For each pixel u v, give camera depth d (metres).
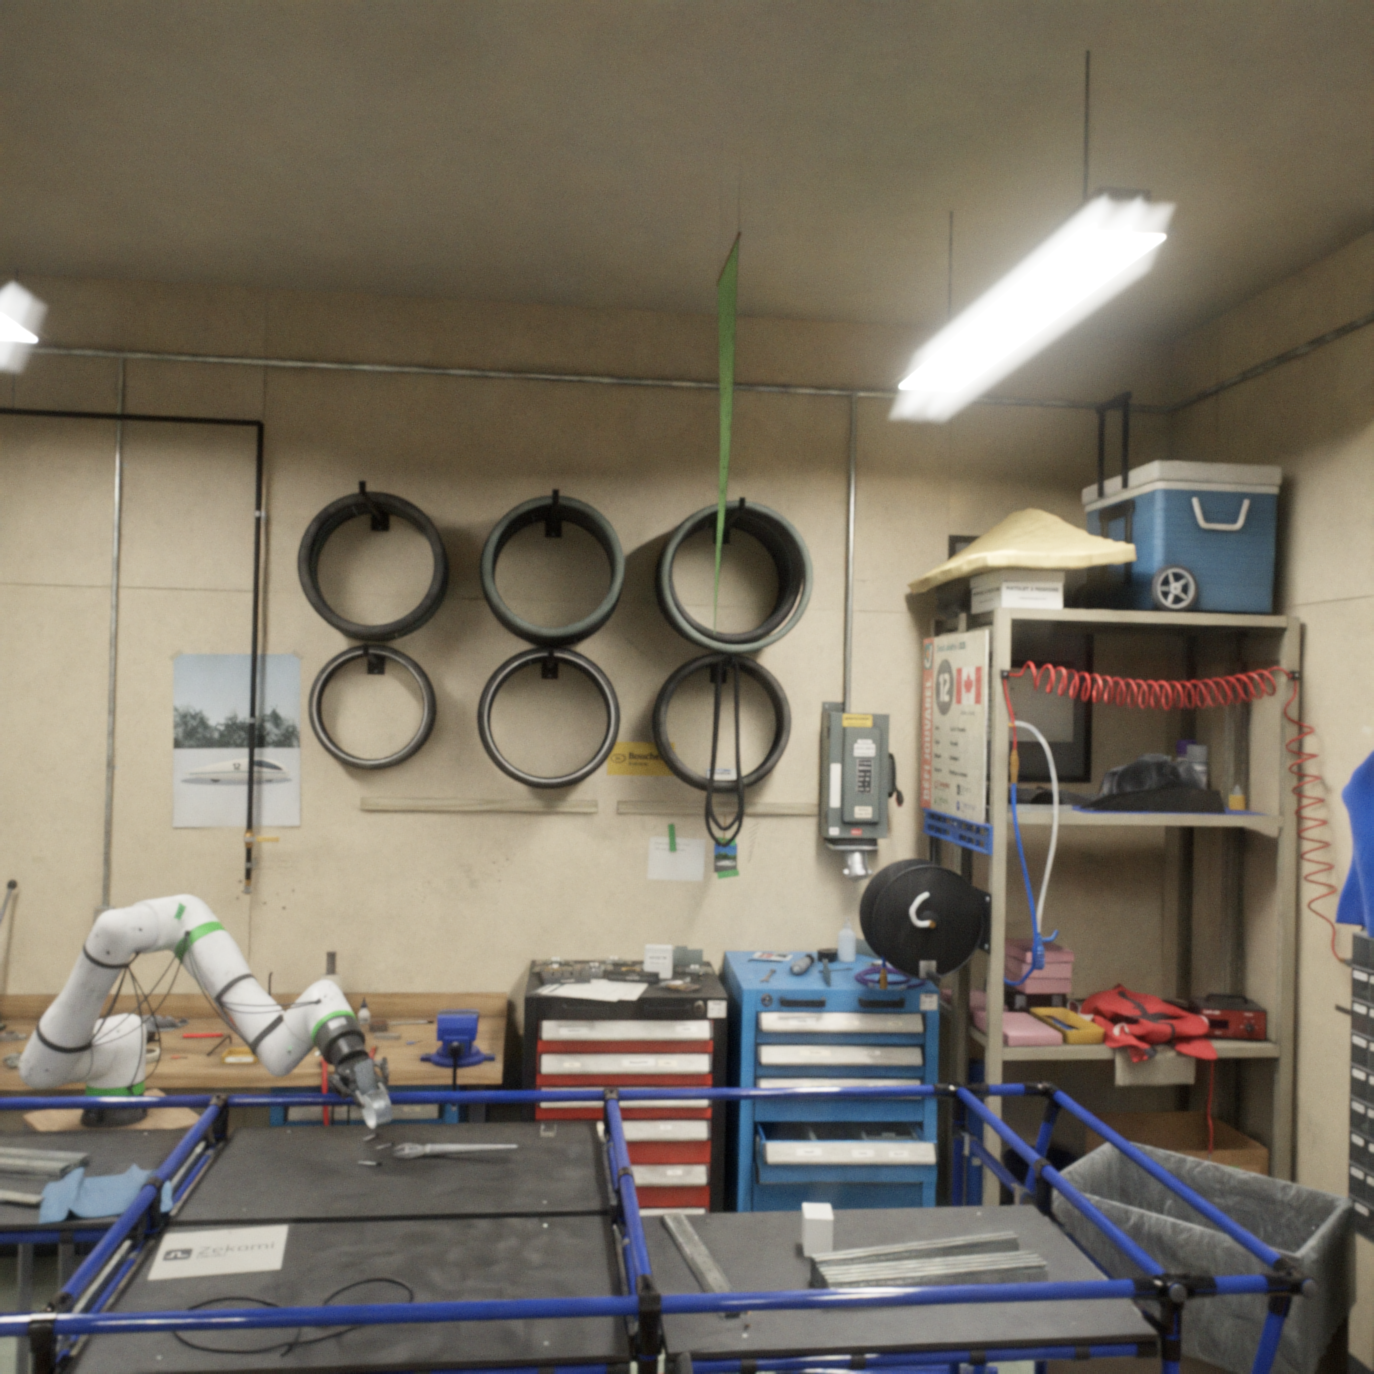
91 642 4.172
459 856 4.307
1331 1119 3.612
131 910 2.857
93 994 2.848
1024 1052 3.656
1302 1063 3.754
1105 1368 3.128
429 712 4.168
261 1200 2.441
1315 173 3.165
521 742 4.336
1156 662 4.613
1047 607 3.715
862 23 2.518
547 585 4.352
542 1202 2.461
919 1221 2.414
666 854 4.390
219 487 4.226
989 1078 3.642
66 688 4.161
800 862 4.447
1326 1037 3.644
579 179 3.305
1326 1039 3.644
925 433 4.519
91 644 4.172
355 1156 2.685
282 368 4.255
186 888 4.199
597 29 2.564
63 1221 2.324
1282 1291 2.025
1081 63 2.654
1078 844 4.570
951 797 3.995
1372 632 3.487
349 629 4.070
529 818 4.336
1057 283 2.854
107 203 3.543
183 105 2.939
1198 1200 2.355
